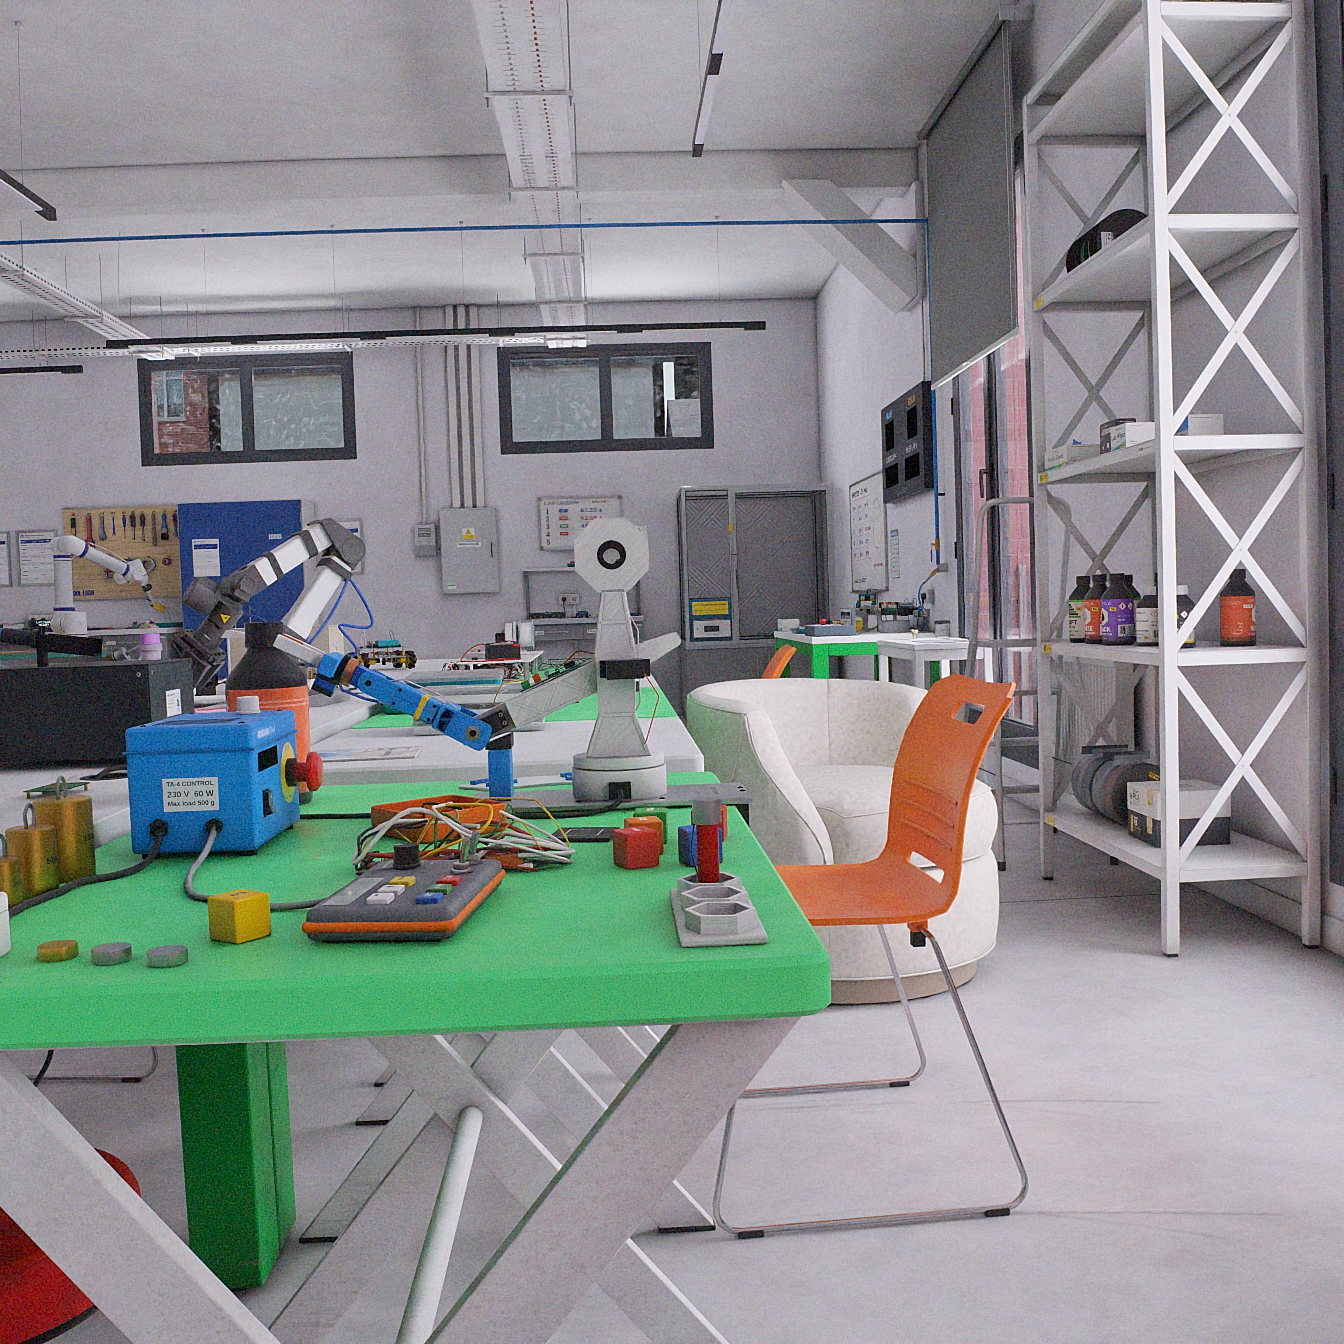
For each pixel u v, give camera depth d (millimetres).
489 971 789
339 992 781
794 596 11137
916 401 7382
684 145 7209
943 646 5798
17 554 10786
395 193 7234
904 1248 1899
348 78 6111
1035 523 4271
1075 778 4218
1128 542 4604
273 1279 1862
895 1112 2412
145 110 6376
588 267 9781
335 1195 1969
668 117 6778
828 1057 2719
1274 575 3588
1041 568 4258
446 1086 1582
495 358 10914
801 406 11060
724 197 7469
